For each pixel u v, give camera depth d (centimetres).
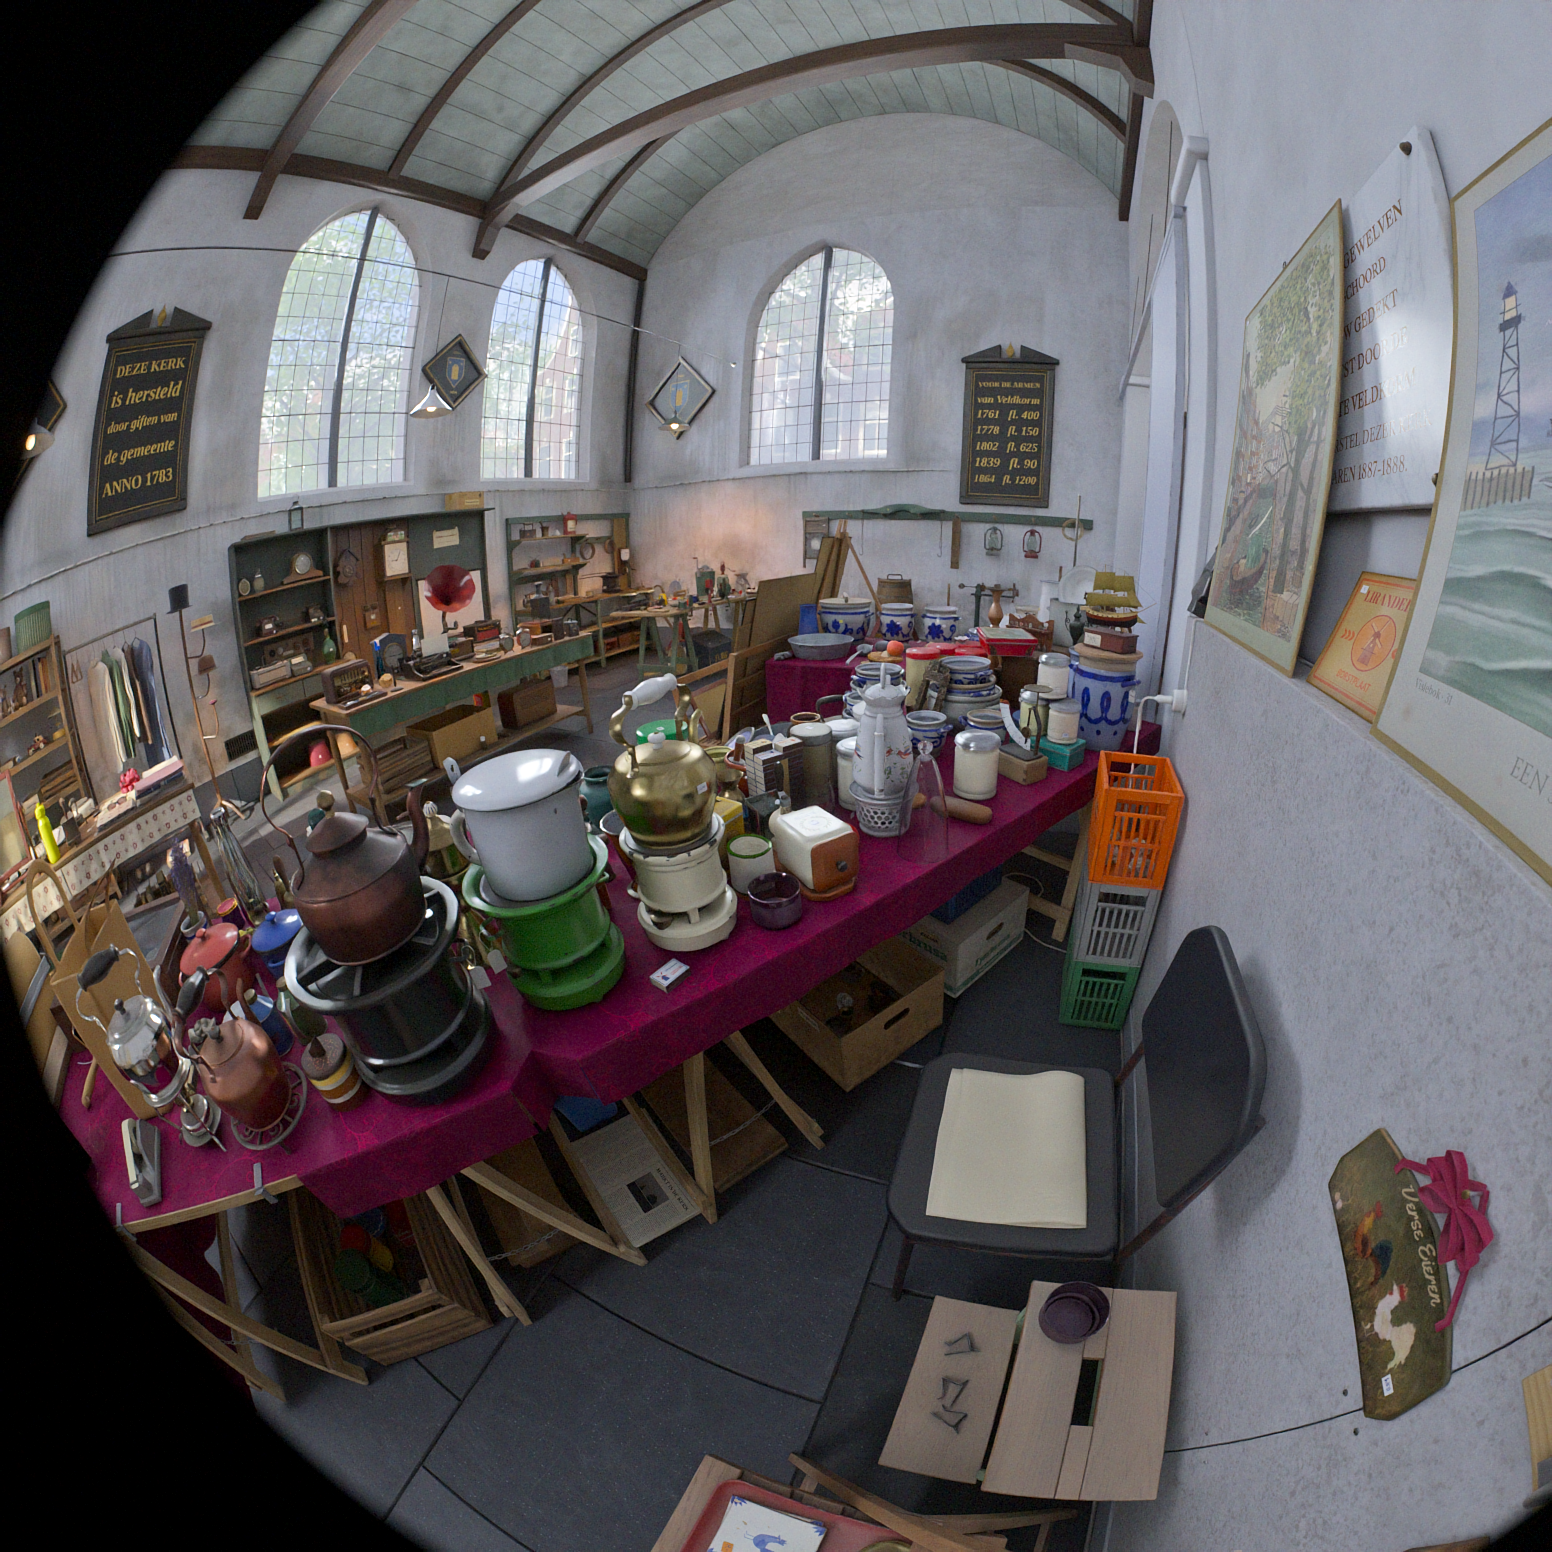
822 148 420.9
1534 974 21.8
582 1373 46.4
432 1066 43.0
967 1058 97.7
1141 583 279.8
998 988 177.1
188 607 133.5
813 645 275.1
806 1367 62.2
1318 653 87.8
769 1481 23.3
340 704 184.1
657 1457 33.9
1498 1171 17.9
